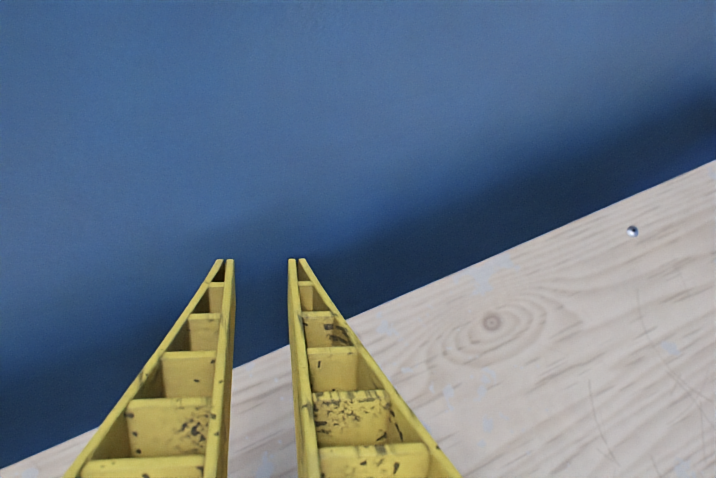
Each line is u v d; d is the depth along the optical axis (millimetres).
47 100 161
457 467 308
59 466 285
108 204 217
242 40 174
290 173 257
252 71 188
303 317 127
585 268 358
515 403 324
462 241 484
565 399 328
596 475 315
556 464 315
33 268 232
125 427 99
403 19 199
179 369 112
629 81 339
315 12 178
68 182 196
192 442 104
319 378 118
